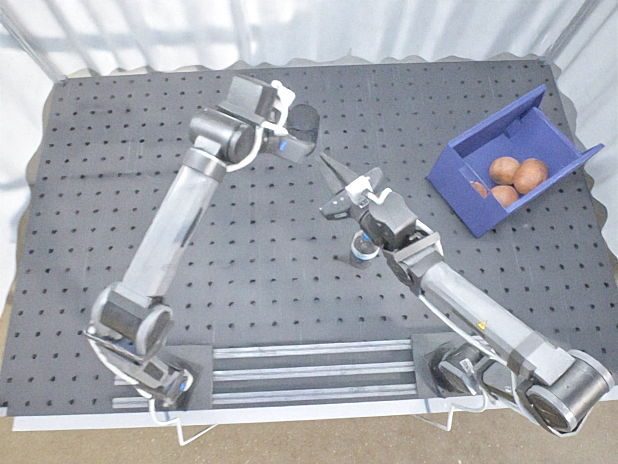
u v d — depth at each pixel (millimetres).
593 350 926
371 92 1163
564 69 1178
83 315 954
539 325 945
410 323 948
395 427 1573
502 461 1531
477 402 893
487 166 1081
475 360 750
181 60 1171
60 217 1036
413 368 895
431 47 1154
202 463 1531
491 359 692
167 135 1116
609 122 1006
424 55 1193
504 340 532
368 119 1133
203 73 1186
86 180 1071
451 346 900
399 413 886
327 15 1040
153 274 520
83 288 975
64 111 1144
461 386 734
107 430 1568
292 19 1064
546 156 1045
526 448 1545
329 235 1020
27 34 1040
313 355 924
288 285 978
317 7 1018
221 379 888
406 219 621
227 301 965
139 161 1090
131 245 1014
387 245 703
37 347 929
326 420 1581
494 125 991
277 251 1006
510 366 543
